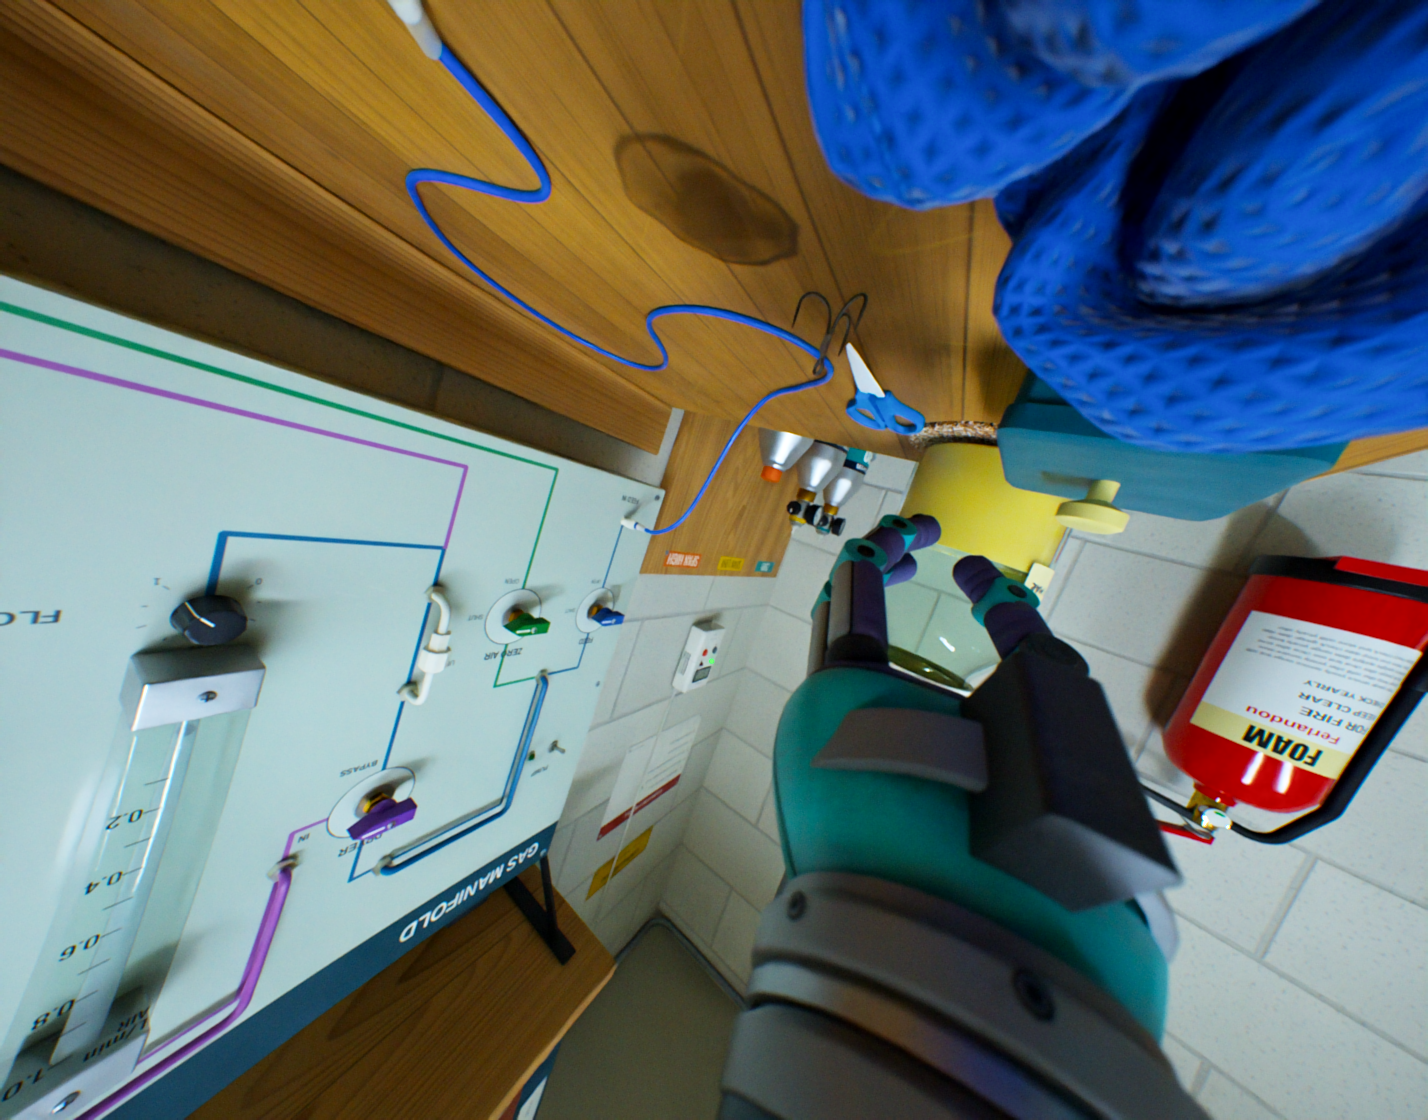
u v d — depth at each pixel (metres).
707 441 0.689
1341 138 0.054
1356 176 0.059
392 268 0.312
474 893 0.472
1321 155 0.056
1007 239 0.133
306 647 0.267
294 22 0.156
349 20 0.145
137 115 0.228
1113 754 0.065
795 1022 0.058
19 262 0.227
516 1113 0.530
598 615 0.449
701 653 0.898
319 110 0.199
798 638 1.198
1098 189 0.079
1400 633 0.630
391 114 0.181
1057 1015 0.053
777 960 0.069
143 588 0.210
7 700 0.197
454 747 0.382
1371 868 0.737
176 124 0.236
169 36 0.196
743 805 1.251
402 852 0.377
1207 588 0.822
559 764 0.515
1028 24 0.052
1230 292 0.074
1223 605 0.812
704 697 1.099
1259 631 0.695
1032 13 0.051
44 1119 0.240
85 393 0.183
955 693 0.098
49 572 0.192
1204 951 0.810
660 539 0.677
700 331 0.287
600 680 0.524
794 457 0.655
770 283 0.200
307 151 0.241
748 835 1.238
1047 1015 0.053
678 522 0.422
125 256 0.244
